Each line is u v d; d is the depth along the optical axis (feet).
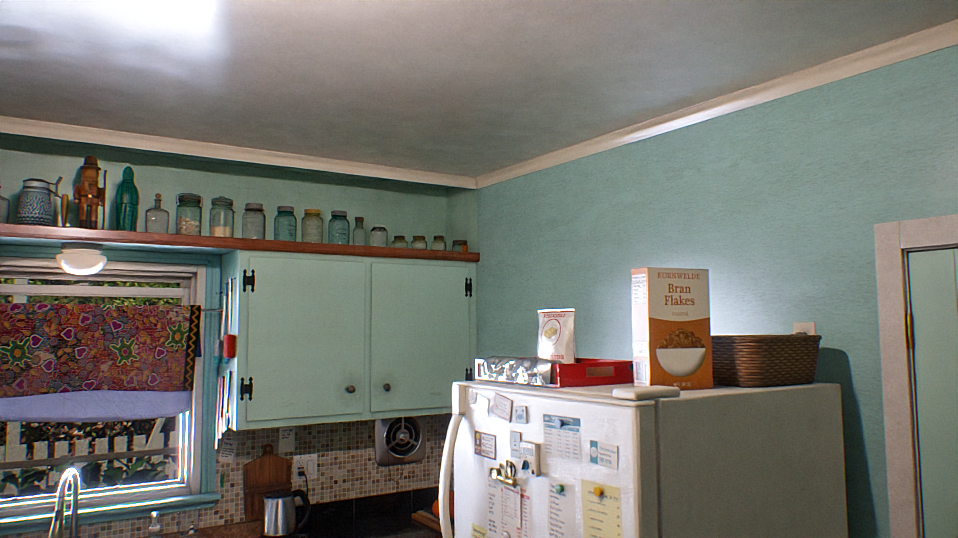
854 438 6.541
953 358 5.893
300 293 10.214
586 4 5.563
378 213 12.137
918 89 6.205
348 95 7.696
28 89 7.443
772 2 5.548
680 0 5.505
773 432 5.833
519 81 7.291
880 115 6.468
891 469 6.208
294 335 10.121
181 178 10.457
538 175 10.645
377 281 10.881
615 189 9.273
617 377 6.465
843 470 6.326
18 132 8.509
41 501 9.281
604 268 9.382
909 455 6.090
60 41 6.214
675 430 5.220
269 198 11.141
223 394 10.017
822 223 6.887
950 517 5.861
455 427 6.780
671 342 5.793
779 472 5.837
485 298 11.687
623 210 9.135
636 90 7.590
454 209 12.625
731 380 6.167
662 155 8.624
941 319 5.981
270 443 10.847
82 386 9.216
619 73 7.079
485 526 6.491
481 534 6.536
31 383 8.863
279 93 7.617
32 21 5.809
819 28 6.038
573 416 5.556
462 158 10.579
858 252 6.583
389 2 5.509
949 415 5.900
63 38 6.150
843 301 6.681
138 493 9.878
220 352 9.935
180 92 7.566
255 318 9.843
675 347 5.806
